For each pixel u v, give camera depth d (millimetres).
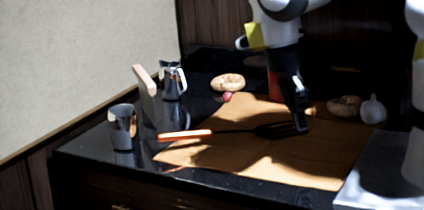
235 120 1617
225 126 1590
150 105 1616
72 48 1622
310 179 1329
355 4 1644
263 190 1306
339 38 1698
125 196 1514
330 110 1584
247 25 1325
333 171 1348
